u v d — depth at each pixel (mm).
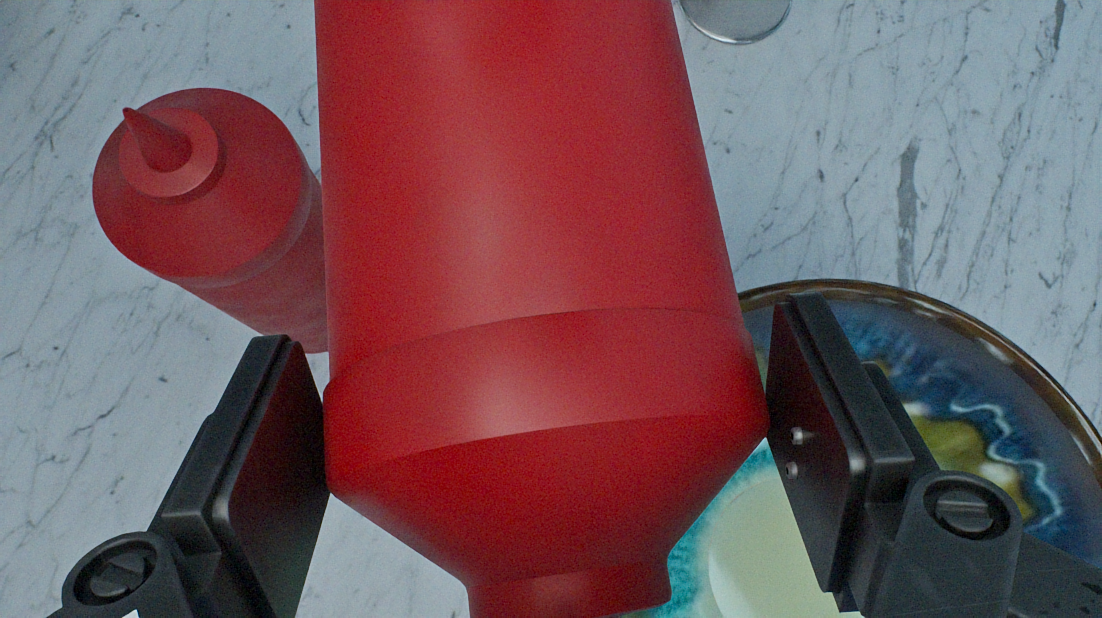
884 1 550
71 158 483
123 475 443
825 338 113
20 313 460
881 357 343
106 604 90
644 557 121
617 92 124
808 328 116
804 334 117
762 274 497
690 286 118
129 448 446
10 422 445
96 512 437
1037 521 333
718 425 112
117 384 454
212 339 464
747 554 361
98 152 485
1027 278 509
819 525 111
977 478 93
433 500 110
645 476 110
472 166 116
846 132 525
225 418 109
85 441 446
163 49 504
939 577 82
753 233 503
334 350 127
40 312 460
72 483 440
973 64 544
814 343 113
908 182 519
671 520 120
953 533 89
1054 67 548
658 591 123
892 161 522
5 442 442
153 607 86
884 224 511
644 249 115
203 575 96
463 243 112
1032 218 519
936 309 323
